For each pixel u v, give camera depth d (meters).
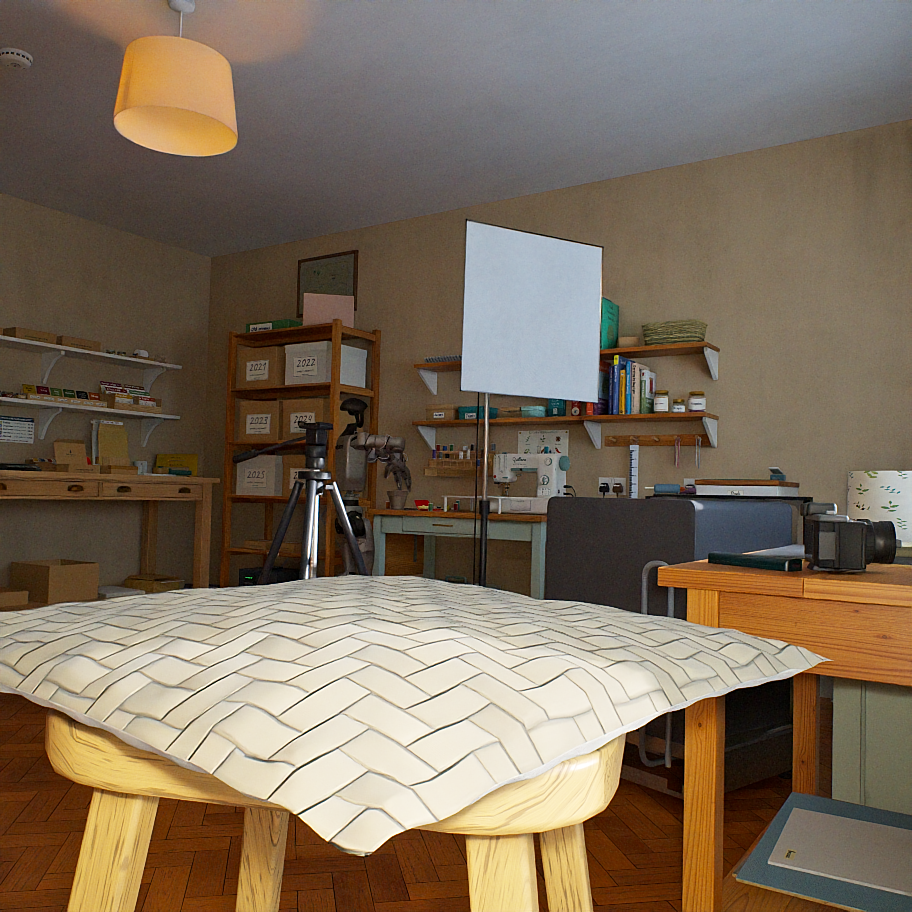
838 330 3.722
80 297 5.220
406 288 5.065
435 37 3.053
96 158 4.269
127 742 0.361
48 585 4.515
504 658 0.388
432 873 1.880
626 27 2.956
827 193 3.772
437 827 0.386
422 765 0.292
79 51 3.217
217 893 1.762
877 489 1.960
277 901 0.689
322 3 2.858
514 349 2.753
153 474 4.905
